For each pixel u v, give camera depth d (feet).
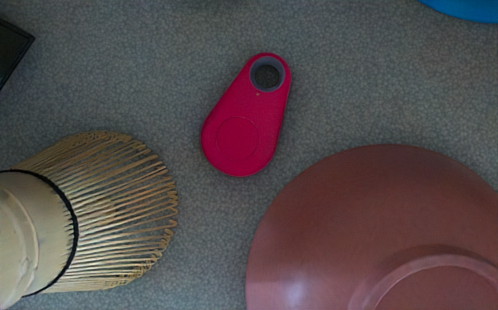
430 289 0.374
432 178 0.424
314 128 0.532
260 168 0.505
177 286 0.536
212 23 0.537
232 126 0.499
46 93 0.542
